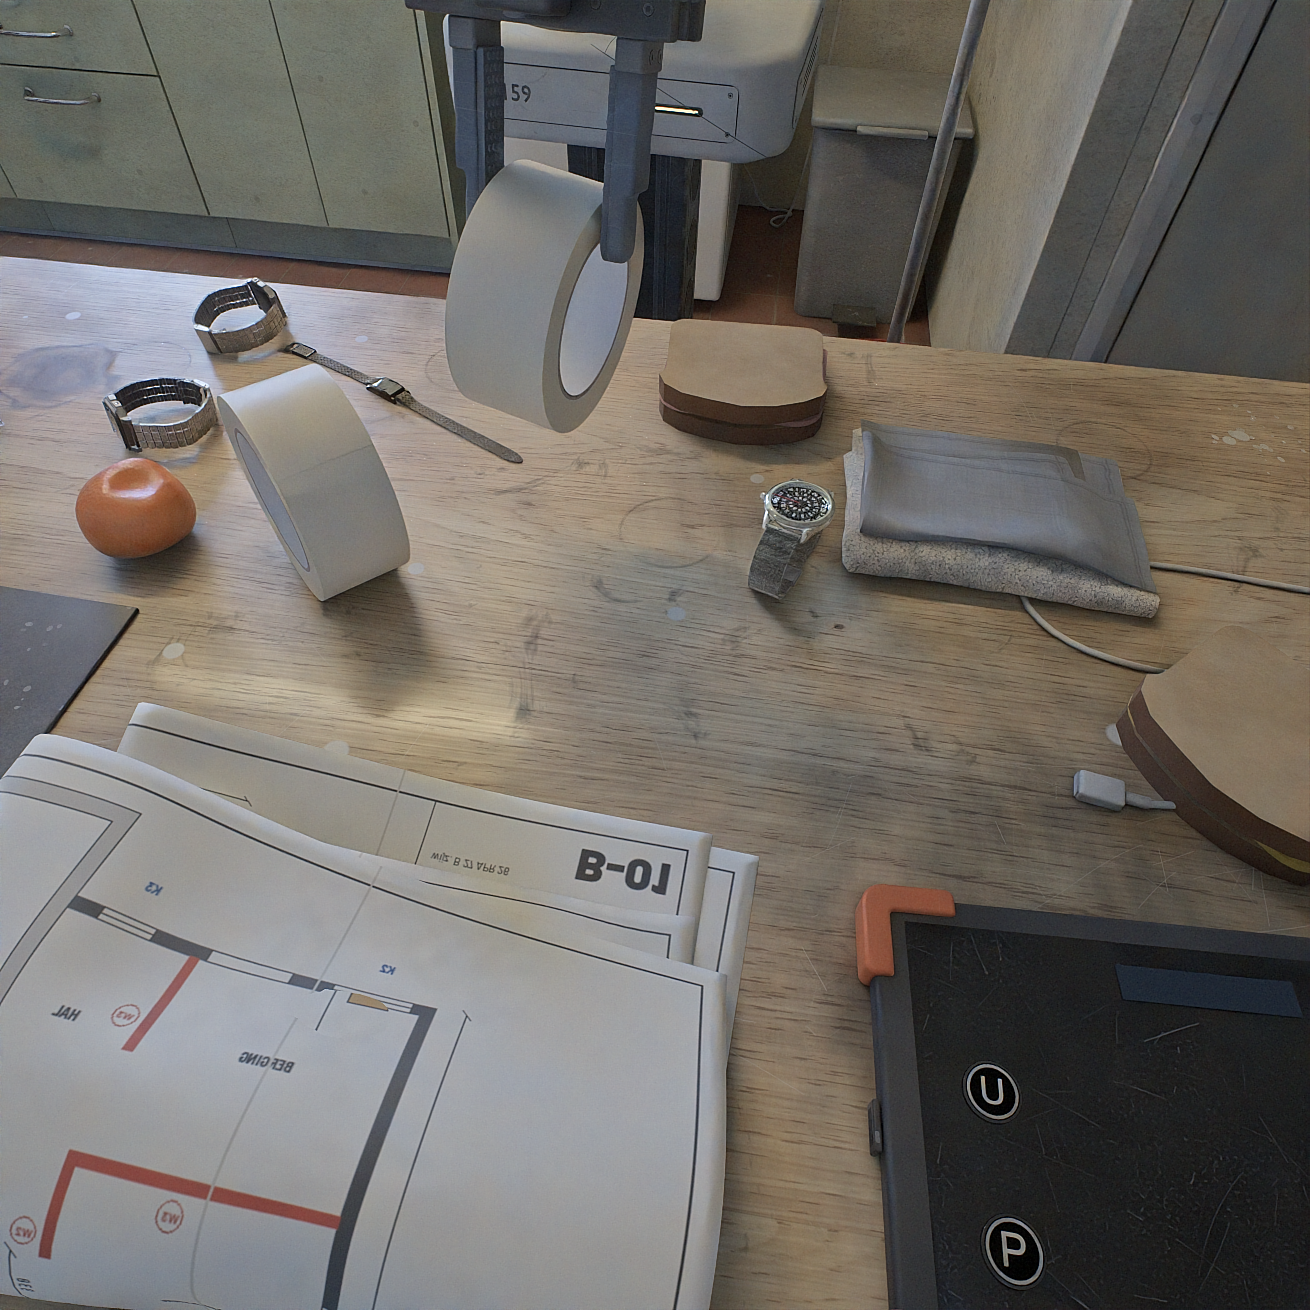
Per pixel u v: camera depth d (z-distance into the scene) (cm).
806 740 45.0
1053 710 46.4
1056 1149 32.1
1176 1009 35.3
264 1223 25.5
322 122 193.8
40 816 32.3
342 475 43.1
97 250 227.6
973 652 48.8
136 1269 25.3
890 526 50.8
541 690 46.7
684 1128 29.2
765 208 247.0
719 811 42.3
